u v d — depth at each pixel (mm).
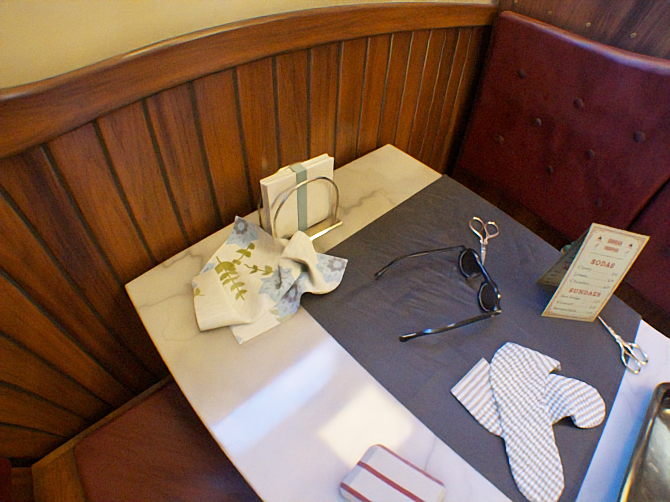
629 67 532
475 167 982
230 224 565
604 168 672
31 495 485
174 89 379
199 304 438
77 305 441
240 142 506
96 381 551
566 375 401
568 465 319
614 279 406
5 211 299
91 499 465
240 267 504
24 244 334
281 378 398
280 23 402
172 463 528
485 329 452
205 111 431
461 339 442
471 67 846
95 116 311
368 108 665
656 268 659
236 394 380
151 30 314
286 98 515
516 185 902
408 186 654
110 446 528
